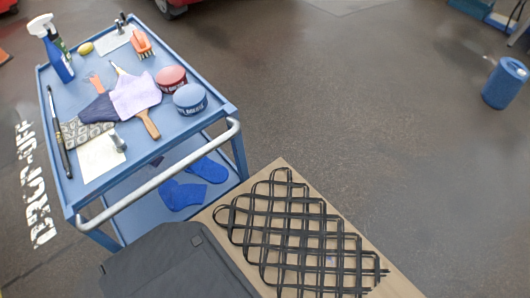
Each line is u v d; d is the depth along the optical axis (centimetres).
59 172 66.2
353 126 181.1
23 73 258.8
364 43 236.4
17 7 409.4
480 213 138.6
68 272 131.9
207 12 285.4
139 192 58.3
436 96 194.8
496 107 183.3
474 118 180.6
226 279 61.9
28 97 229.7
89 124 74.4
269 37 246.6
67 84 89.2
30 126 204.0
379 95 196.9
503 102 177.2
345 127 181.0
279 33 249.9
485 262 122.1
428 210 143.6
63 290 125.7
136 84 79.1
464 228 134.8
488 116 181.2
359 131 178.5
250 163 169.0
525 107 185.3
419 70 213.1
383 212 145.6
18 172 175.1
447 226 136.9
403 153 166.7
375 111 188.0
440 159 162.3
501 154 160.7
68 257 137.1
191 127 69.7
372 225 141.9
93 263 135.5
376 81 205.9
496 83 173.4
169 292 59.3
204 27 265.7
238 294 59.7
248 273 63.7
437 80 205.6
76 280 129.4
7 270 131.2
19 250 138.9
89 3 355.0
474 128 175.1
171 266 63.7
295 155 170.5
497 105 181.5
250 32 253.6
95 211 154.5
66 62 85.6
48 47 78.5
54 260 135.8
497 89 174.3
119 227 95.0
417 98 194.0
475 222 135.9
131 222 96.1
